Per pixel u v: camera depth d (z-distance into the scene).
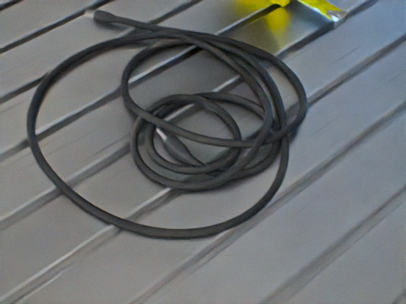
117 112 0.489
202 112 0.490
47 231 0.418
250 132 0.478
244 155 0.463
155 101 0.498
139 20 0.563
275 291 0.393
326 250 0.414
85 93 0.502
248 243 0.414
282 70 0.518
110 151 0.464
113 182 0.445
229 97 0.494
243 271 0.401
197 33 0.542
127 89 0.496
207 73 0.519
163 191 0.441
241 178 0.449
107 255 0.407
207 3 0.580
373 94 0.506
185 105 0.495
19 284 0.393
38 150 0.455
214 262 0.405
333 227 0.423
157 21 0.571
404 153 0.466
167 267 0.402
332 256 0.422
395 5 0.582
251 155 0.443
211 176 0.450
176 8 0.578
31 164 0.455
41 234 0.417
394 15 0.572
